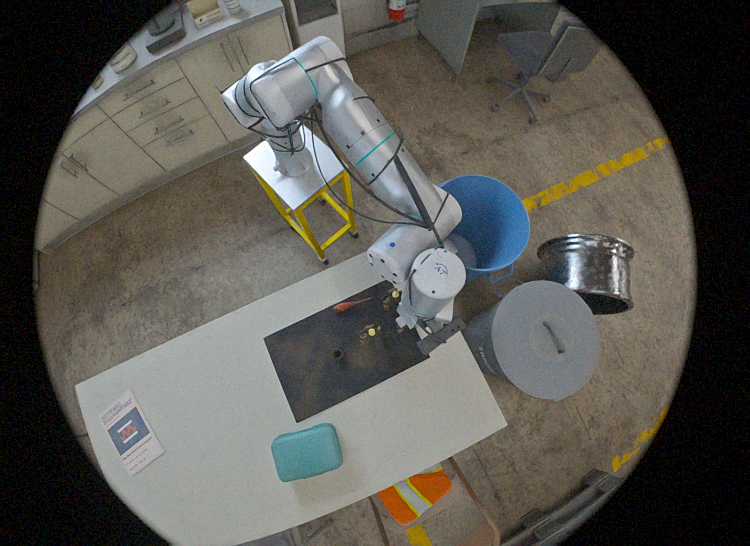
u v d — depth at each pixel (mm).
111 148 1513
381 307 1023
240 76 1538
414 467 890
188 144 1784
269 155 1196
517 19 2157
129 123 1445
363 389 955
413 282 521
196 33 1224
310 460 838
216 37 1247
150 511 851
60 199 1572
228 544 828
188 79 1407
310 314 1027
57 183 1457
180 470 896
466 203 1557
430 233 568
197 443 921
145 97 1367
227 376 979
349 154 550
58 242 1934
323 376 969
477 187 1416
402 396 949
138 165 1725
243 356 995
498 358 1117
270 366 985
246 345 1005
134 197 2012
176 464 901
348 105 498
